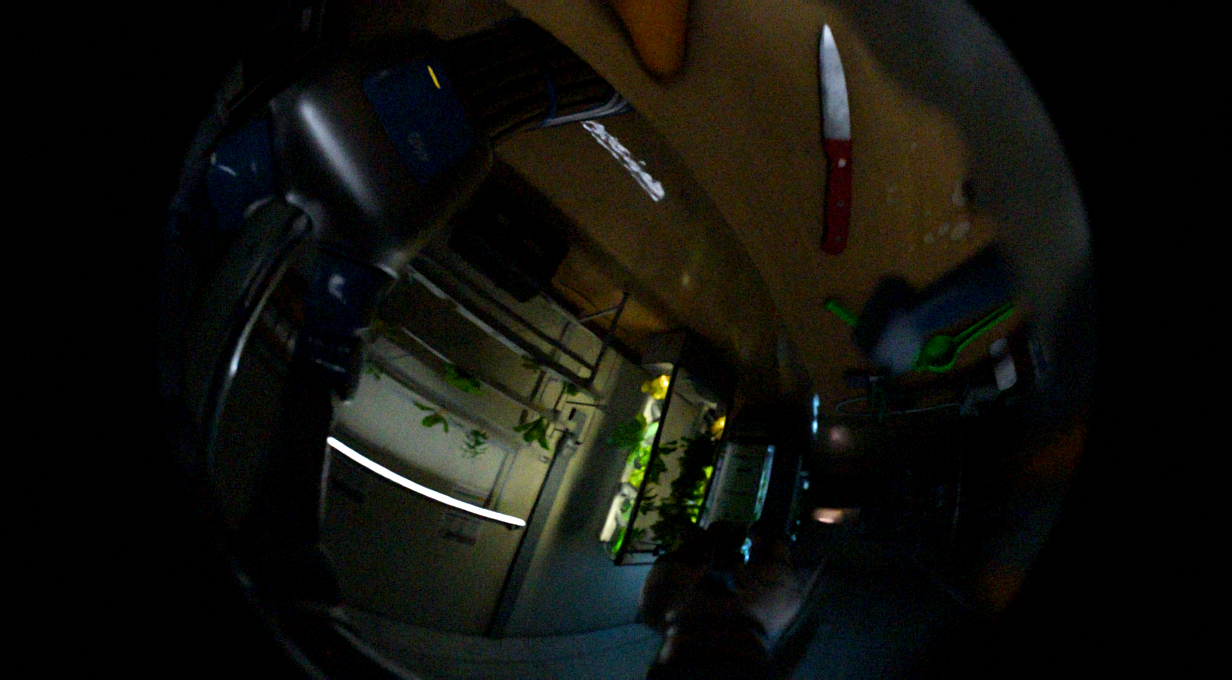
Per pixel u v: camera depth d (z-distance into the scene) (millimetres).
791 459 2279
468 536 1272
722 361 2182
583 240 1508
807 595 2138
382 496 982
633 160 993
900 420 1993
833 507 5389
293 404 137
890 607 1233
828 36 73
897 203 153
